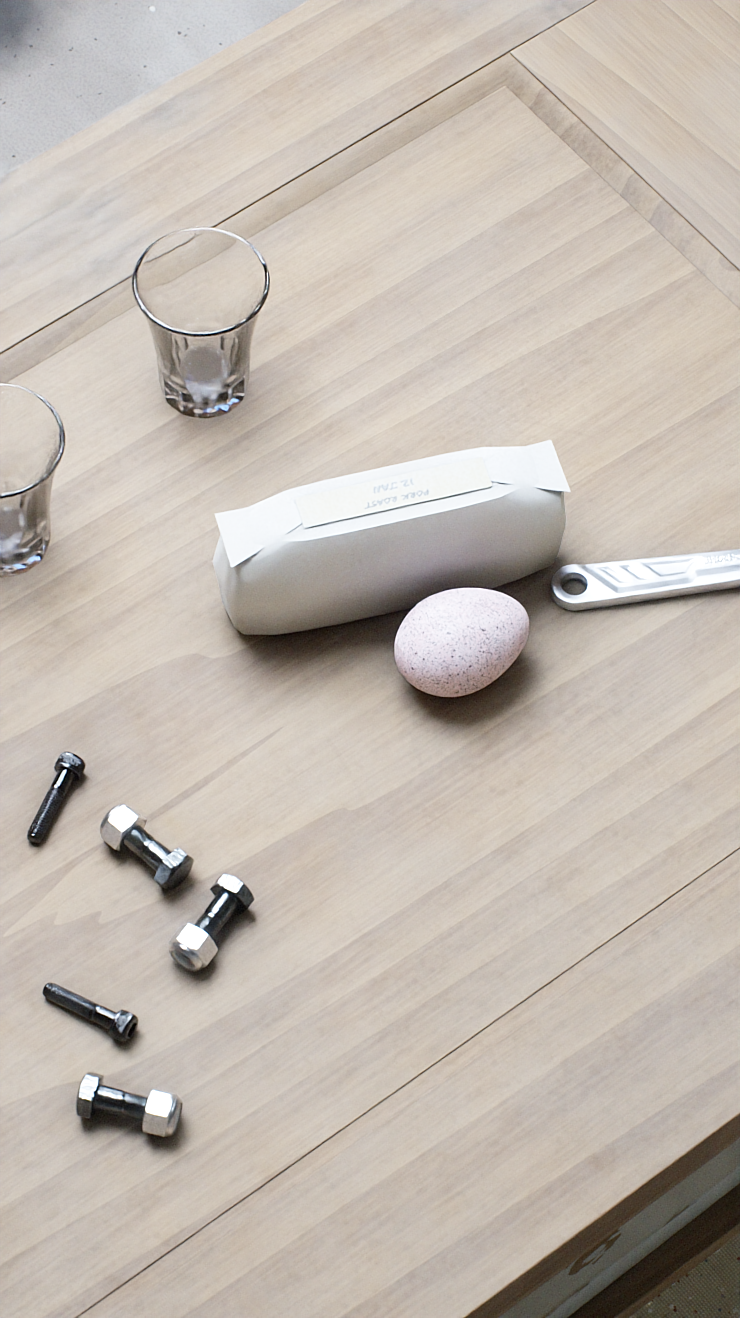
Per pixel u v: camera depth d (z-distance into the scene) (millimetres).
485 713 2173
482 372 2307
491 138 2408
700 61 2434
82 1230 1994
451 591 2155
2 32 3418
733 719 2174
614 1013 2058
